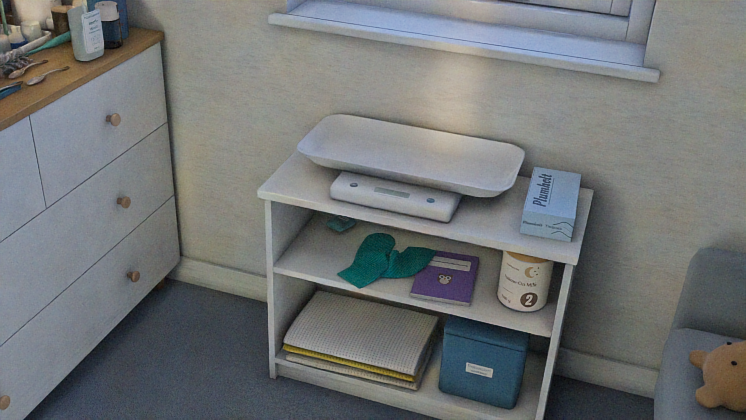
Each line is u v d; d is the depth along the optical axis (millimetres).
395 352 2218
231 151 2415
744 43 1818
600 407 2290
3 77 1956
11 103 1830
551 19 2090
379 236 2274
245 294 2649
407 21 2131
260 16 2174
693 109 1922
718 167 1968
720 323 1930
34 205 1918
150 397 2251
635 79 1899
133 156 2276
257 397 2268
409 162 2065
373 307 2386
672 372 1812
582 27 2075
